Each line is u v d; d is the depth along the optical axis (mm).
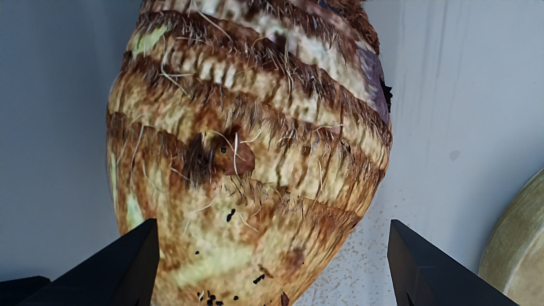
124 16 260
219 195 219
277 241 227
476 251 408
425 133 344
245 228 223
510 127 365
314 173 225
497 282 395
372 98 236
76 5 252
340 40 231
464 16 316
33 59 256
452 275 166
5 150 270
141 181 224
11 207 283
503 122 361
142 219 228
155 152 221
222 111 216
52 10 250
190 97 217
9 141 269
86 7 253
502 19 326
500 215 399
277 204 223
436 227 384
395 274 187
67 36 256
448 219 384
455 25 317
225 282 228
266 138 217
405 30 308
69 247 302
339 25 231
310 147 223
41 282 296
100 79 269
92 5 254
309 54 222
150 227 172
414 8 304
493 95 348
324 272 369
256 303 236
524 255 382
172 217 222
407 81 323
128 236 168
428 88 330
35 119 268
